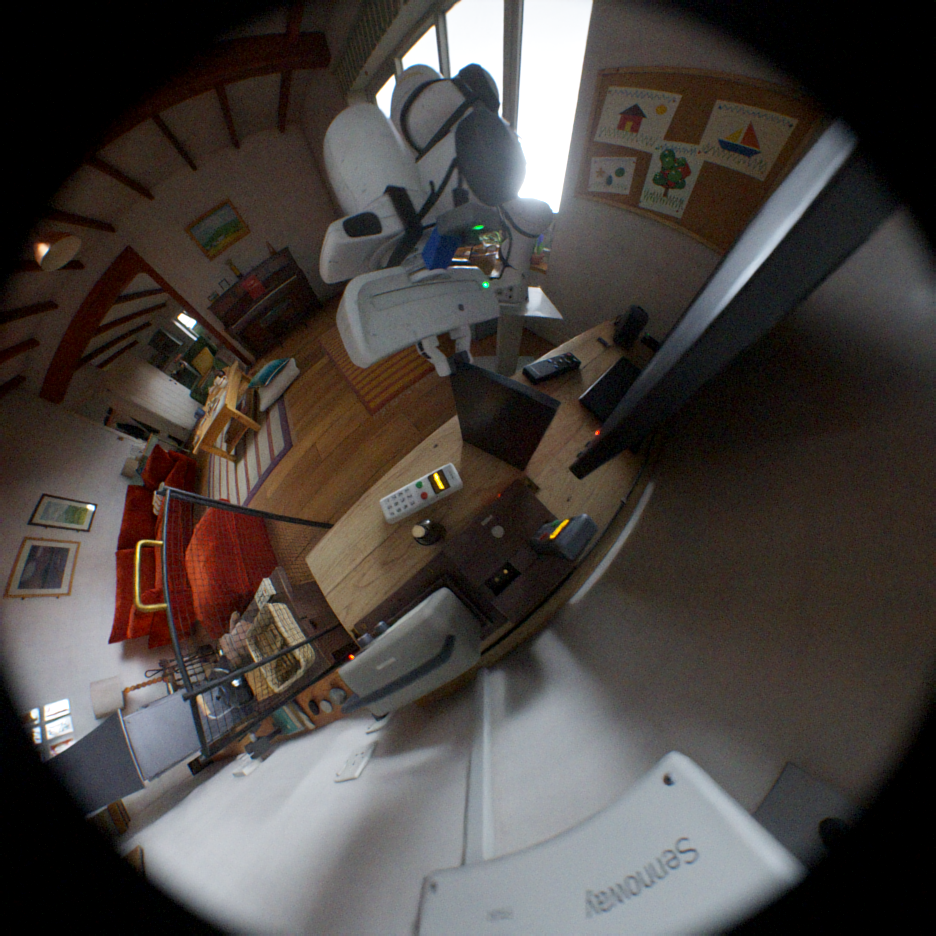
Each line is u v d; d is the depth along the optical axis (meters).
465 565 0.279
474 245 0.086
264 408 1.088
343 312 0.094
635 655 0.102
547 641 0.230
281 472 0.971
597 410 0.379
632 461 0.355
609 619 0.174
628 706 0.064
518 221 0.251
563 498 0.339
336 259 0.070
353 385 1.136
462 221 0.061
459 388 0.231
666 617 0.106
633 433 0.150
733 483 0.112
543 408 0.185
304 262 1.238
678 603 0.105
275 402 1.206
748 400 0.117
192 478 0.914
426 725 0.168
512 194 0.072
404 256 0.100
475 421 0.286
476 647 0.173
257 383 0.966
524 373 0.421
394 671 0.149
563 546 0.165
